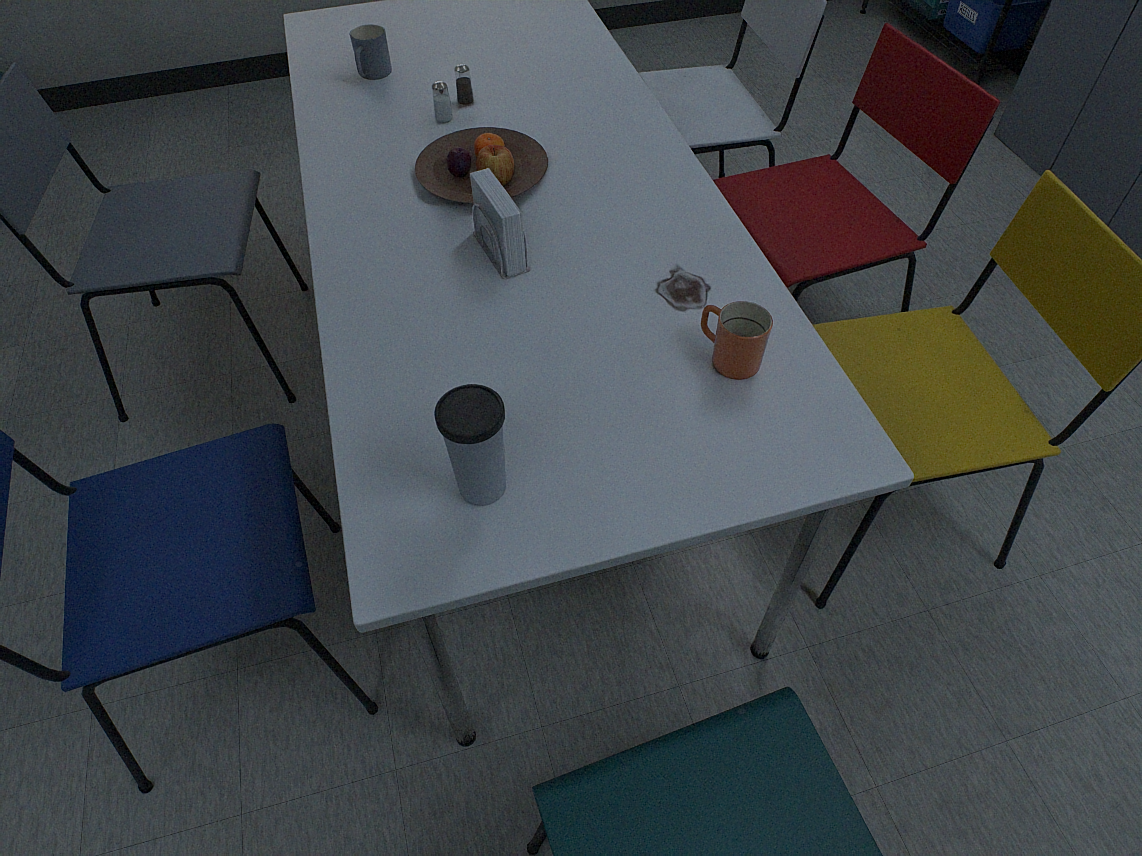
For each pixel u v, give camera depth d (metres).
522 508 1.080
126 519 1.413
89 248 1.907
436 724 1.618
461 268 1.397
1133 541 1.881
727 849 1.070
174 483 1.459
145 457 2.053
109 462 2.043
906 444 1.506
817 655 1.707
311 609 1.304
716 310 1.205
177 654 1.257
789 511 1.076
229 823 1.498
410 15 2.038
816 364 1.247
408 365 1.249
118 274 1.840
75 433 2.105
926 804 1.515
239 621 1.282
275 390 2.198
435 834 1.487
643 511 1.076
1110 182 2.562
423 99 1.767
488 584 1.007
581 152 1.628
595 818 1.093
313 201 1.526
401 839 1.481
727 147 2.207
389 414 1.186
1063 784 1.534
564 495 1.093
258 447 1.505
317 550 1.876
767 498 1.088
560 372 1.239
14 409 2.159
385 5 2.078
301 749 1.586
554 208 1.507
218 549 1.368
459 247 1.435
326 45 1.936
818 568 1.841
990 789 1.531
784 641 1.728
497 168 1.502
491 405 0.974
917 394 1.590
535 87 1.798
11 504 1.961
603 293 1.354
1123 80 2.432
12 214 1.667
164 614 1.294
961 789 1.531
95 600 1.314
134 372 2.245
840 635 1.736
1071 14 2.556
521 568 1.022
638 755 1.147
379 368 1.246
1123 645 1.715
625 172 1.582
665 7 3.570
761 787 1.119
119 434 2.102
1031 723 1.611
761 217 1.953
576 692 1.659
